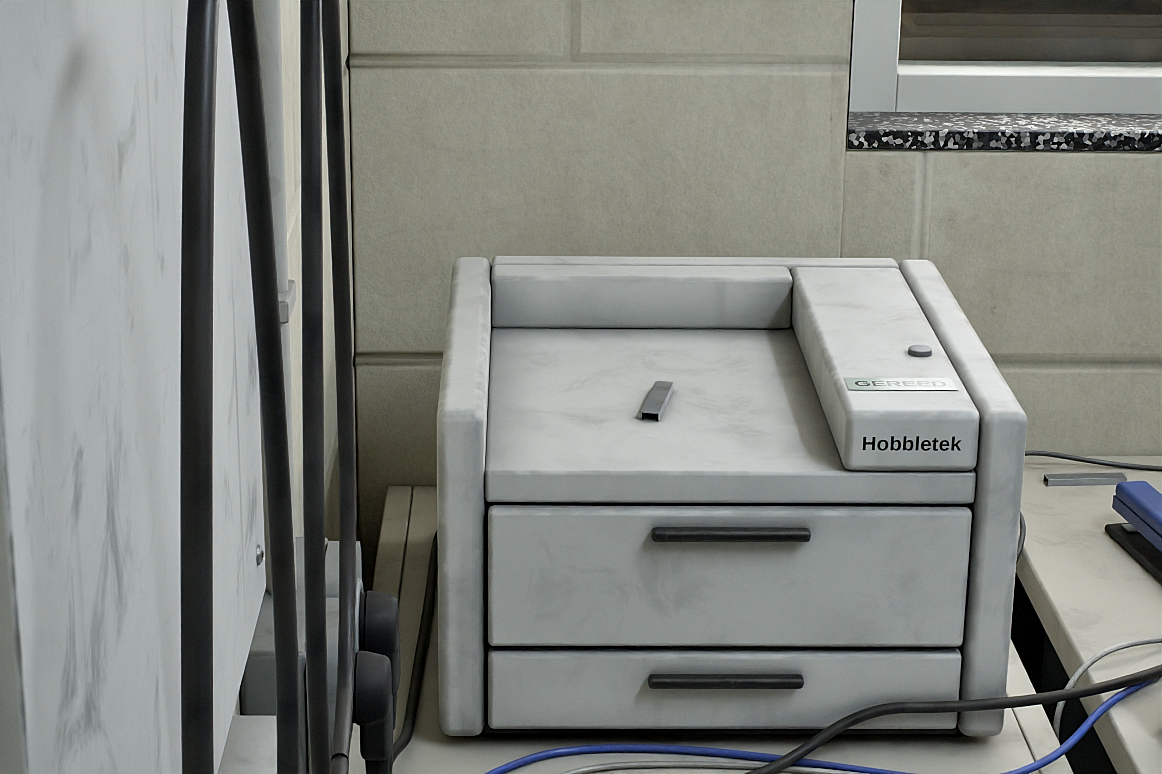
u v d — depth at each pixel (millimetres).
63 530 606
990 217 1904
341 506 1094
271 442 741
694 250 1907
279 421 738
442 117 1867
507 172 1882
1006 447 1454
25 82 557
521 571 1472
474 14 1841
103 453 663
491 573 1472
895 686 1504
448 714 1506
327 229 1654
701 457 1483
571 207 1893
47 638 586
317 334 848
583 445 1501
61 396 602
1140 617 1654
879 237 1907
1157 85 1942
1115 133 1883
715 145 1879
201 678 563
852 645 1494
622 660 1493
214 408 904
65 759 610
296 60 1420
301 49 845
